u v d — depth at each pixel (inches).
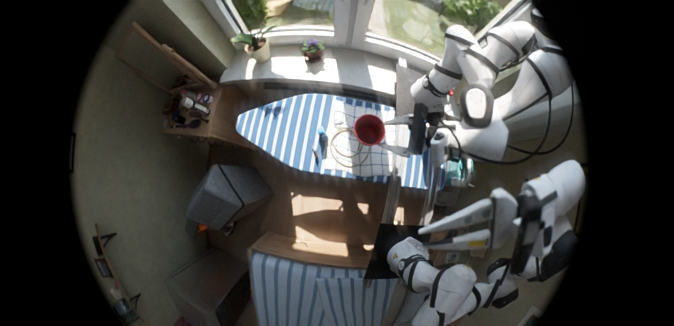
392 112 24.05
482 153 7.57
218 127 30.79
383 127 18.04
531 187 2.86
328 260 43.72
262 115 24.11
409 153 15.06
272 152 23.87
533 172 13.35
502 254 18.26
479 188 37.37
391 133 23.92
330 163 23.75
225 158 58.60
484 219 5.20
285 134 23.97
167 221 31.49
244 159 58.56
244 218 57.63
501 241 4.19
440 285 9.07
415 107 11.99
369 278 21.21
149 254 18.38
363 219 57.62
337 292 34.56
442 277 9.70
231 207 30.93
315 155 21.89
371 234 57.37
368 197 57.95
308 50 22.02
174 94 26.75
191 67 17.53
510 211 3.86
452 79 13.45
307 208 57.83
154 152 25.89
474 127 7.96
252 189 43.39
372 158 23.79
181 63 14.72
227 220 32.43
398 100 22.32
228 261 50.54
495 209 4.69
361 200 57.91
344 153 23.82
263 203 57.89
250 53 21.42
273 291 35.74
